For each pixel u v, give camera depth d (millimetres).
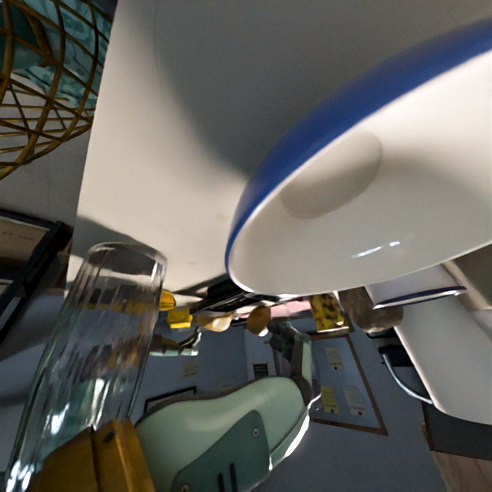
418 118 69
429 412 971
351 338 1657
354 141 88
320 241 145
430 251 104
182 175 103
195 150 91
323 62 65
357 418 1416
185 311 411
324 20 56
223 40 58
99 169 93
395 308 247
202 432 62
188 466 55
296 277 141
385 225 121
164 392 1588
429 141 77
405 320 276
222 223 148
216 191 116
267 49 61
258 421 70
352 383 1522
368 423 1358
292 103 77
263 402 76
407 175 97
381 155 94
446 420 866
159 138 83
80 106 372
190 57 61
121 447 50
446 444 699
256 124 83
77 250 159
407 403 1254
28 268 1028
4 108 669
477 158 71
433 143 77
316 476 1477
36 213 1167
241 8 52
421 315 259
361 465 1308
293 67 66
